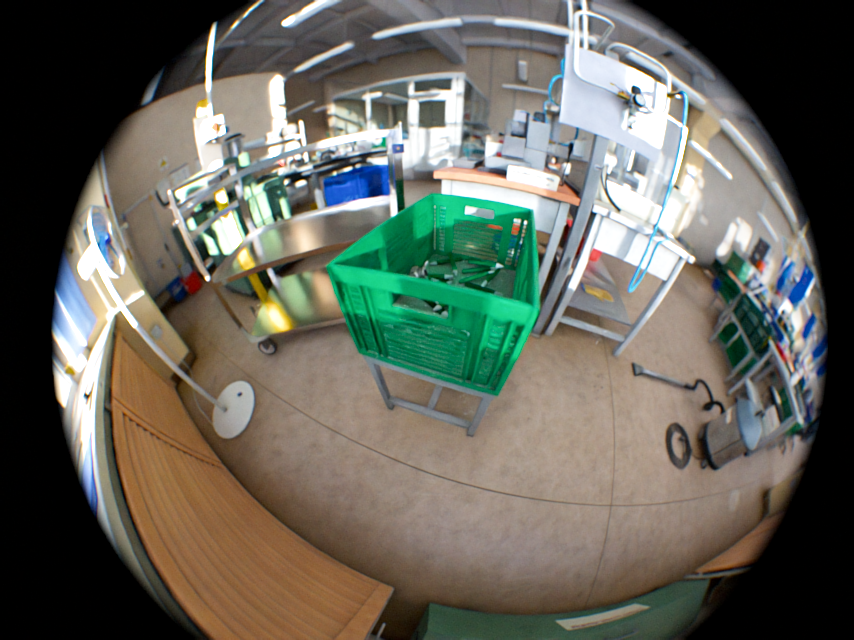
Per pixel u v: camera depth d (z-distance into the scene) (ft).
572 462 2.471
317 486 2.222
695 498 1.436
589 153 1.703
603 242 2.406
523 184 2.243
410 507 2.176
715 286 7.170
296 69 3.983
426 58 10.212
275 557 0.914
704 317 4.973
